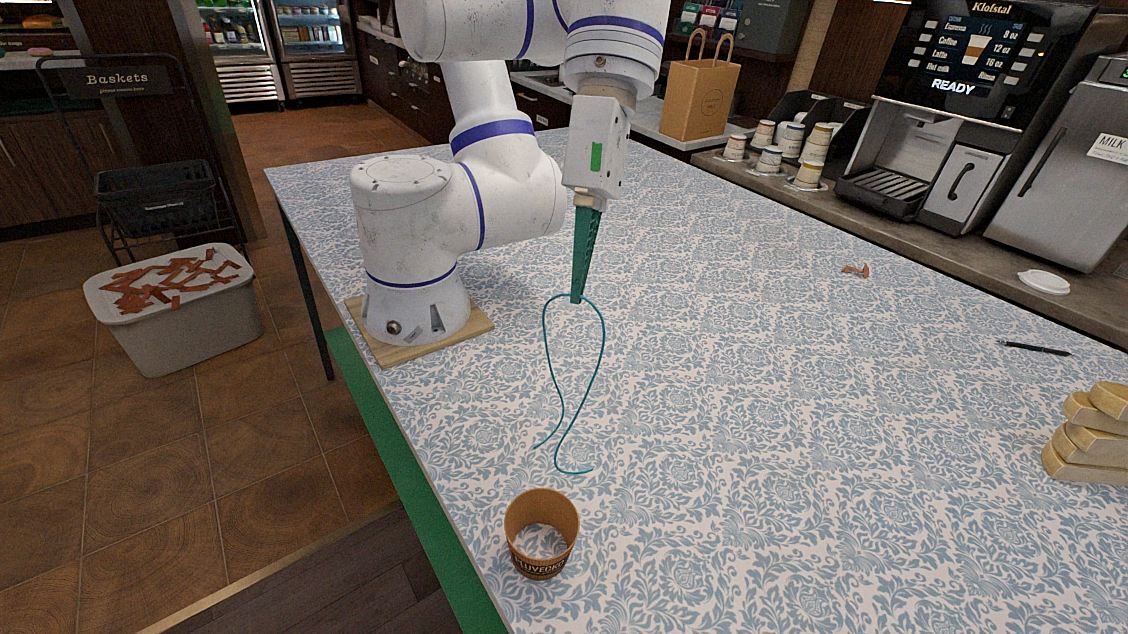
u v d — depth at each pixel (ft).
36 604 4.141
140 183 7.525
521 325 3.097
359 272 3.469
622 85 1.583
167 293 6.176
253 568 4.490
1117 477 2.352
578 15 1.557
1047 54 3.551
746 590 1.861
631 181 5.263
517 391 2.628
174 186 7.030
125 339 5.824
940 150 4.746
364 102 17.285
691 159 5.978
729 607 1.807
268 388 6.277
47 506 4.834
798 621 1.784
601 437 2.412
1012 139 3.900
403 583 4.472
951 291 3.802
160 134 7.650
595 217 1.735
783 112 6.511
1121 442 2.241
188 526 4.765
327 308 7.715
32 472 5.117
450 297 2.848
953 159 4.250
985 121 3.935
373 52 15.241
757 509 2.145
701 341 3.085
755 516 2.117
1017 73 3.706
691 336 3.120
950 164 4.277
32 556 4.448
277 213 10.226
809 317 3.382
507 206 2.707
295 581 4.423
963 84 3.978
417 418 2.432
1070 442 2.340
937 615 1.833
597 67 1.528
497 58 1.852
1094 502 2.292
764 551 1.991
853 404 2.716
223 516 4.869
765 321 3.309
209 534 4.715
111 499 4.935
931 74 4.128
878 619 1.807
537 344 2.956
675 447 2.392
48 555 4.464
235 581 4.390
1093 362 3.177
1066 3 3.412
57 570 4.367
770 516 2.121
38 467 5.168
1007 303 3.710
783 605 1.825
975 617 1.836
